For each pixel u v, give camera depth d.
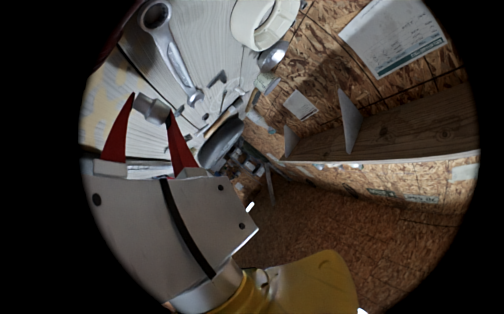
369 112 0.437
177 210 0.052
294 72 0.527
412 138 0.217
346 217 1.273
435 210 0.426
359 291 0.466
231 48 0.224
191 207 0.065
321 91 0.524
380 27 0.186
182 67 0.144
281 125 1.057
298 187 2.715
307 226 1.657
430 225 0.416
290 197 2.666
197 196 0.075
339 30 0.270
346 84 0.415
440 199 0.351
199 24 0.113
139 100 0.076
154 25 0.055
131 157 0.146
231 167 3.937
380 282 0.411
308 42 0.367
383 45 0.220
